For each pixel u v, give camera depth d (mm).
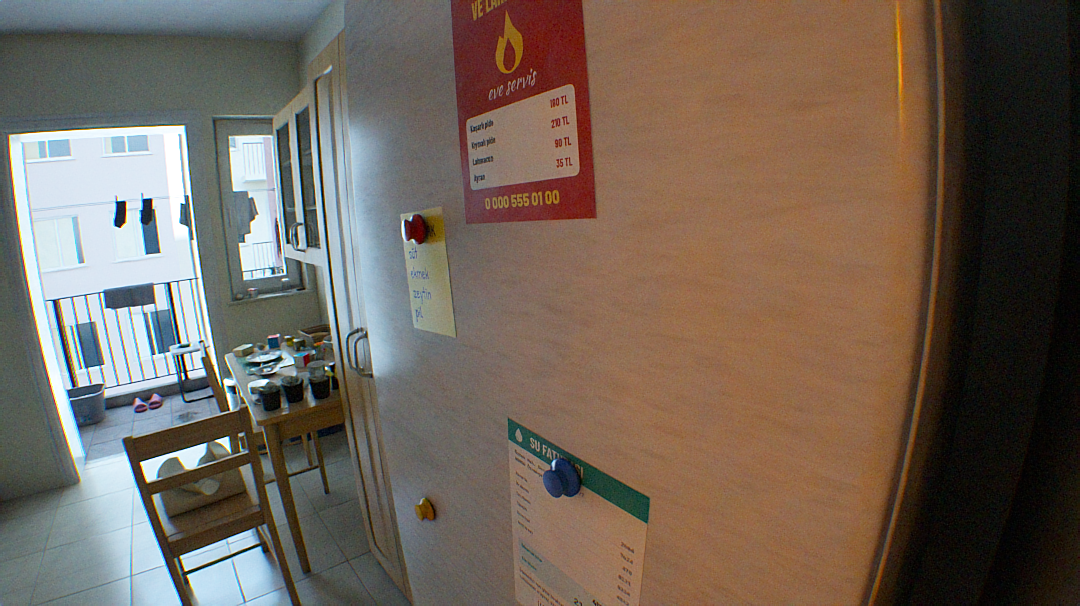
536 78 311
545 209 325
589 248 300
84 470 2481
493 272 383
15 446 2108
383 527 1664
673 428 270
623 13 250
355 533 2111
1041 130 514
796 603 221
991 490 614
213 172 2759
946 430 448
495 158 358
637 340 282
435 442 523
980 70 423
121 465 2584
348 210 1370
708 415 251
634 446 296
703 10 215
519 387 381
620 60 258
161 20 2238
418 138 446
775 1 188
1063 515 269
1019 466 581
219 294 2860
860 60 168
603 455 319
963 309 388
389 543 1664
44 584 1534
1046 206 525
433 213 443
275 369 2179
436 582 612
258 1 2262
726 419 243
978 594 628
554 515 373
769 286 215
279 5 2359
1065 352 407
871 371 184
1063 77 479
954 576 660
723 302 235
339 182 1400
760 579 236
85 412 3079
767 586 233
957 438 653
